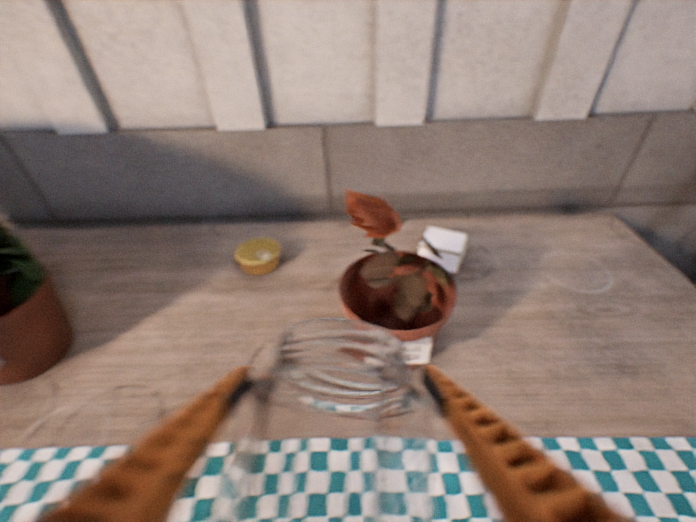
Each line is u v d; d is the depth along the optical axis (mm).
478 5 474
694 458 313
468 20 484
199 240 598
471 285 493
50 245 598
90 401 372
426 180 610
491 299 470
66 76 506
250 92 519
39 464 325
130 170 595
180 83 531
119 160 584
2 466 325
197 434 105
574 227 596
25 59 493
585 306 456
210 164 589
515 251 550
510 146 573
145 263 553
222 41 479
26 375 389
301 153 578
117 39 496
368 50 505
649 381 372
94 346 429
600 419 342
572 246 555
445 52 508
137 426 350
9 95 542
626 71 526
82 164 588
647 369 383
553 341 415
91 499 76
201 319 457
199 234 612
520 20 485
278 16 480
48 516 72
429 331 319
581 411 349
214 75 505
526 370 386
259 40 497
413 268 405
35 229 639
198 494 301
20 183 610
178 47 502
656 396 359
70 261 562
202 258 558
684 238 692
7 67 518
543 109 537
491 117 564
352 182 611
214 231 618
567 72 506
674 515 282
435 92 541
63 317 414
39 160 584
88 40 497
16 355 367
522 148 575
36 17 463
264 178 606
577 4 457
